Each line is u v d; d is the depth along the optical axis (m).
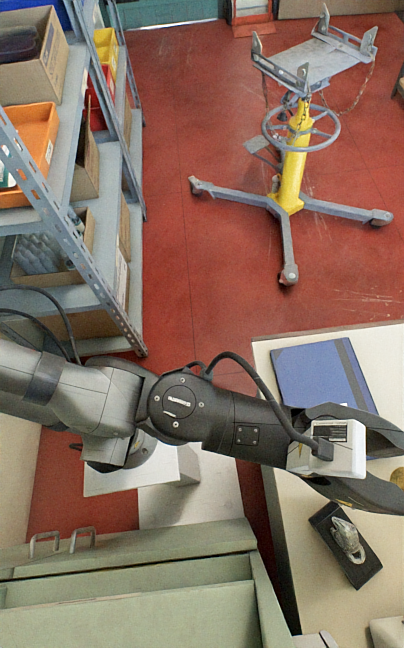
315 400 0.562
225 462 1.290
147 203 2.006
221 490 1.246
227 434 0.316
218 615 0.319
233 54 2.773
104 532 1.216
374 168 2.027
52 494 1.286
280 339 0.637
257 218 1.894
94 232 1.277
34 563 0.538
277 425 0.324
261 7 2.951
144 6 2.953
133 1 2.904
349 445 0.223
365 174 2.007
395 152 2.083
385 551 0.473
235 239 1.831
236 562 0.494
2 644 0.319
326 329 0.641
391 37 2.745
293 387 0.575
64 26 1.232
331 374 0.582
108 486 0.582
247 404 0.332
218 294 1.669
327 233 1.811
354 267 1.695
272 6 2.895
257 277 1.703
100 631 0.319
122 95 1.717
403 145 2.109
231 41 2.879
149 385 0.333
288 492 0.515
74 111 0.992
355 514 0.496
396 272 1.666
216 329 1.578
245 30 2.943
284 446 0.320
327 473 0.232
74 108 1.000
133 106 2.502
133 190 1.785
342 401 0.559
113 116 1.438
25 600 0.488
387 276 1.658
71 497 1.277
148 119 2.412
